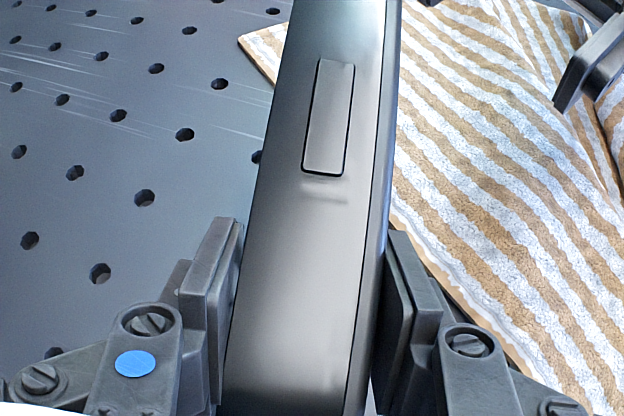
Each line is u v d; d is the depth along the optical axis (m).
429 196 0.256
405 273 0.092
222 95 0.296
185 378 0.076
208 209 0.246
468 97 0.301
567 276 0.222
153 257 0.228
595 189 0.249
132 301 0.214
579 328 0.206
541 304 0.211
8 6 0.358
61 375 0.064
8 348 0.192
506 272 0.221
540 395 0.068
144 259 0.227
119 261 0.225
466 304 0.216
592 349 0.200
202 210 0.246
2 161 0.255
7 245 0.223
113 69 0.306
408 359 0.081
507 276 0.220
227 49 0.324
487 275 0.223
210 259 0.091
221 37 0.332
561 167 0.257
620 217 0.261
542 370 0.191
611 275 0.221
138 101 0.289
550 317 0.208
